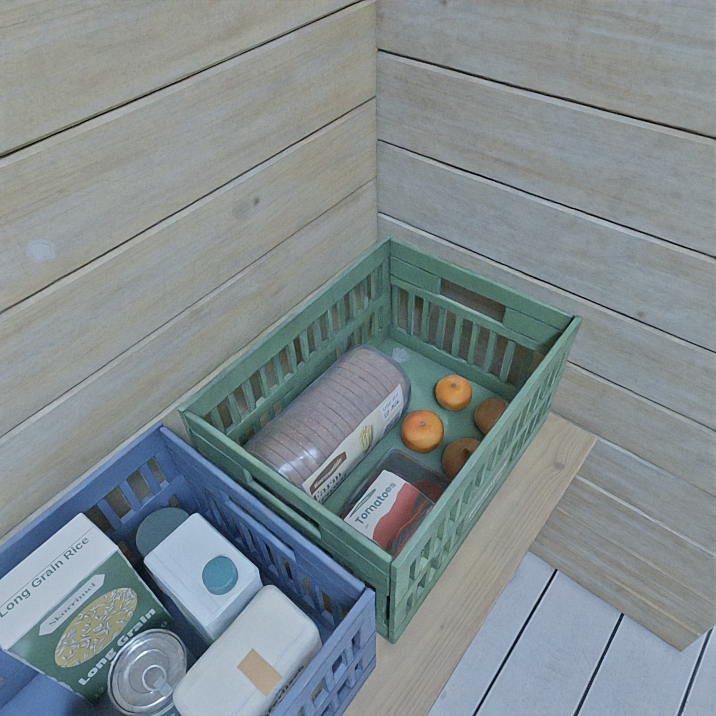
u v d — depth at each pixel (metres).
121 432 0.668
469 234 0.796
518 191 0.710
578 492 0.986
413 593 0.626
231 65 0.562
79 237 0.516
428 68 0.686
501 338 0.880
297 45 0.615
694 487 0.818
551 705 1.028
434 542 0.594
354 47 0.685
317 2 0.610
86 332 0.568
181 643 0.565
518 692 1.042
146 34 0.482
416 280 0.854
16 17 0.407
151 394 0.679
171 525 0.643
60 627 0.526
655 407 0.773
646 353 0.730
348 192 0.807
